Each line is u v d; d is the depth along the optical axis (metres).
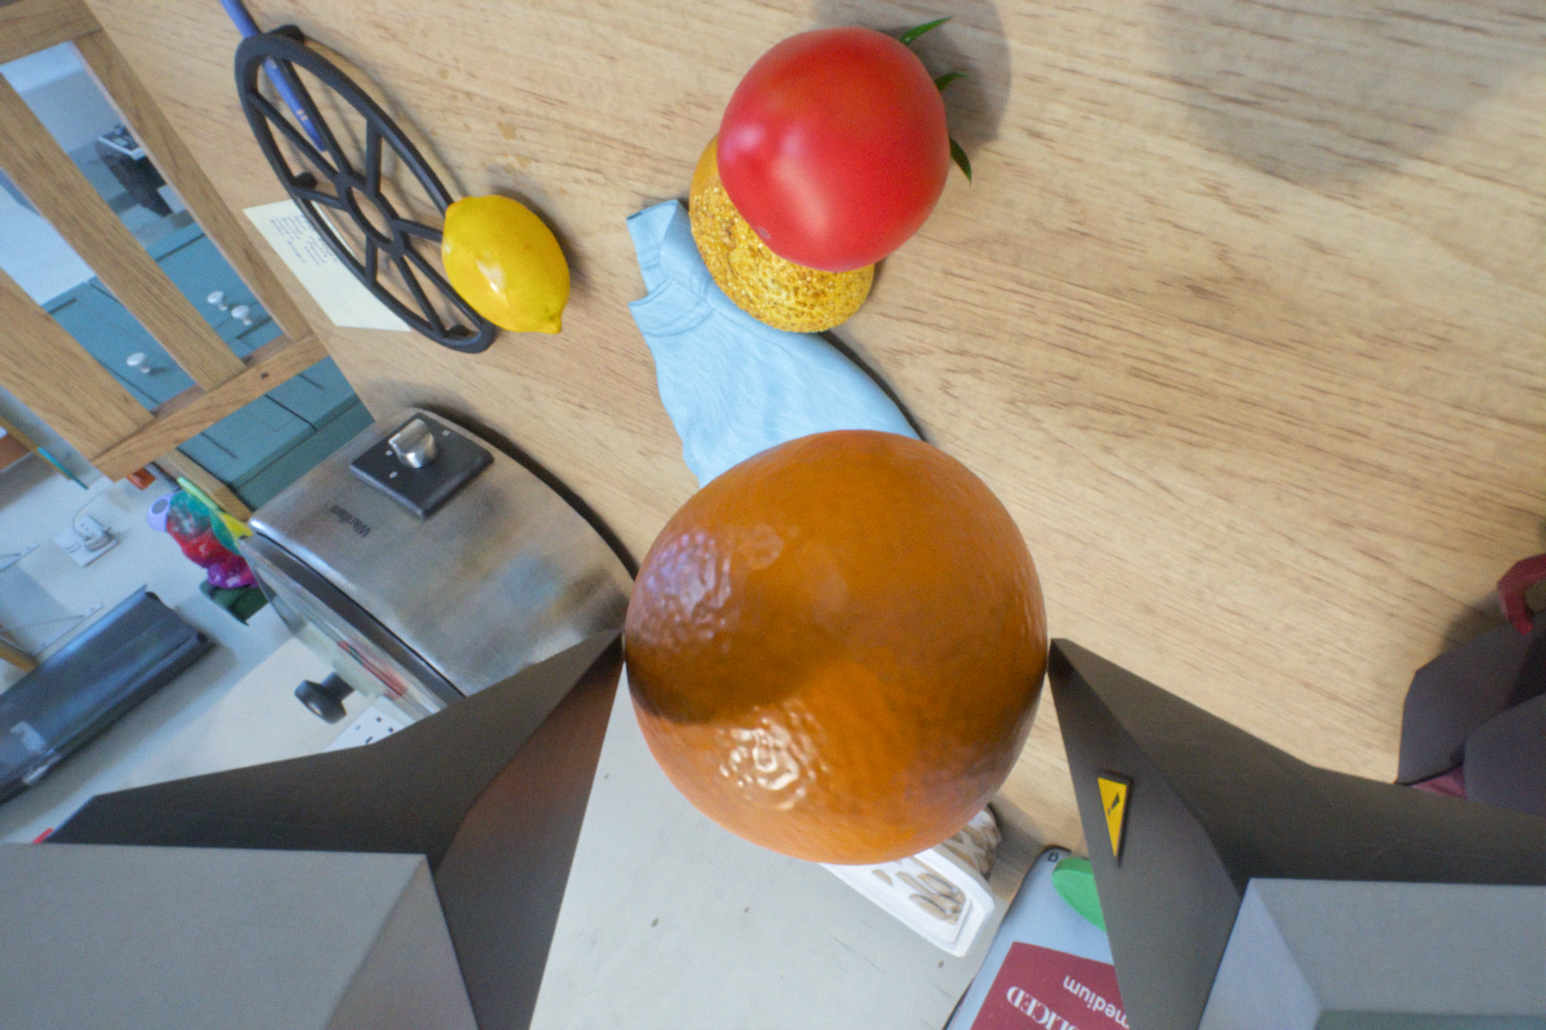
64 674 1.562
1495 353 0.194
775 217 0.212
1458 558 0.237
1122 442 0.281
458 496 0.604
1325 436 0.235
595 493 0.617
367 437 0.662
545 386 0.533
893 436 0.117
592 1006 0.728
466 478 0.608
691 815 0.827
